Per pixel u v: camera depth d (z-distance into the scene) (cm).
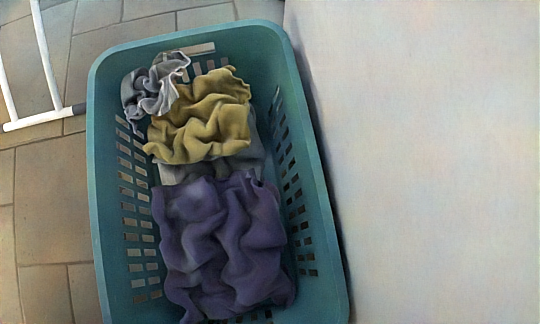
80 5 96.3
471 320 18.9
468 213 19.3
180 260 61.4
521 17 11.8
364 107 36.2
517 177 14.3
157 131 64.8
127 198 64.1
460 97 18.6
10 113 80.6
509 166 14.9
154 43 61.0
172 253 61.7
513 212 14.8
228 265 64.3
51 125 84.6
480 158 17.5
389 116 30.1
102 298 48.3
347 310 47.8
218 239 66.0
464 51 17.1
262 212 61.0
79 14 95.2
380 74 30.3
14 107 81.4
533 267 13.1
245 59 70.6
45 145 83.0
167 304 69.6
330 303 51.8
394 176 31.0
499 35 13.7
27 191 79.5
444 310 22.8
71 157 82.0
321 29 47.0
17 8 98.1
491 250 16.9
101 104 60.3
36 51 91.9
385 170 33.0
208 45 90.3
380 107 31.8
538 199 12.7
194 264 61.0
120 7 95.2
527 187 13.5
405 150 27.9
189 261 61.3
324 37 46.4
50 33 93.6
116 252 55.1
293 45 70.1
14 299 71.3
